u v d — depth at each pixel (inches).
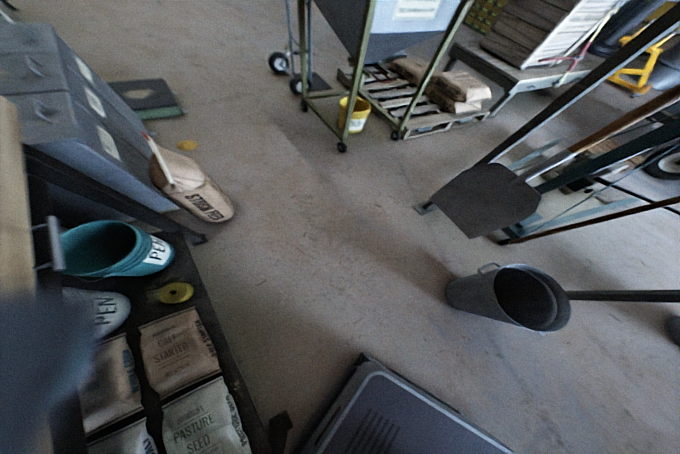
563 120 92.78
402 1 34.08
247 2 111.19
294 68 80.76
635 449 37.80
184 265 35.44
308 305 42.55
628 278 55.85
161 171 31.48
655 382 43.85
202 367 27.55
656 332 49.35
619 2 60.96
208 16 97.87
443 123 76.35
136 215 29.61
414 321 43.65
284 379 36.28
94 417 24.04
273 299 42.26
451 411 30.05
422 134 73.99
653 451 37.99
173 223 36.30
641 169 81.81
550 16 61.39
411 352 40.79
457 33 128.49
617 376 43.47
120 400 24.87
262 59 85.64
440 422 27.76
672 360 46.58
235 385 28.74
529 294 38.43
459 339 43.06
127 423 25.72
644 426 39.72
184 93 69.31
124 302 30.89
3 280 10.05
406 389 29.07
